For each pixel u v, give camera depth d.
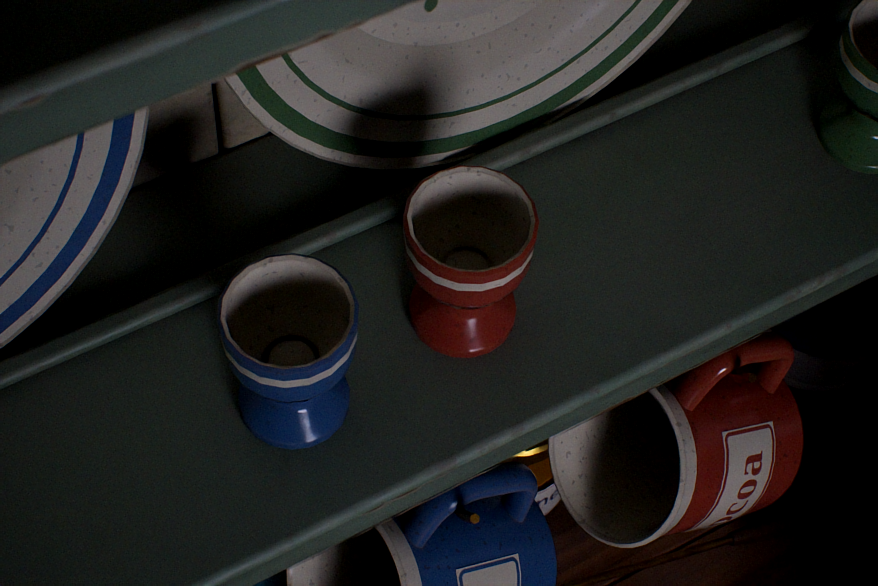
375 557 0.759
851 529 0.970
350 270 0.655
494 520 0.714
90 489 0.599
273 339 0.601
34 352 0.620
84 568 0.583
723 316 0.652
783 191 0.686
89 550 0.587
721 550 0.959
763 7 0.739
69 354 0.623
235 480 0.604
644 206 0.678
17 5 0.352
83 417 0.615
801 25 0.725
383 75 0.638
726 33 0.730
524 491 0.698
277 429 0.607
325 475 0.607
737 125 0.703
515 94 0.680
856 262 0.670
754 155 0.695
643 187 0.683
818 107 0.710
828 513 0.964
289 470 0.607
